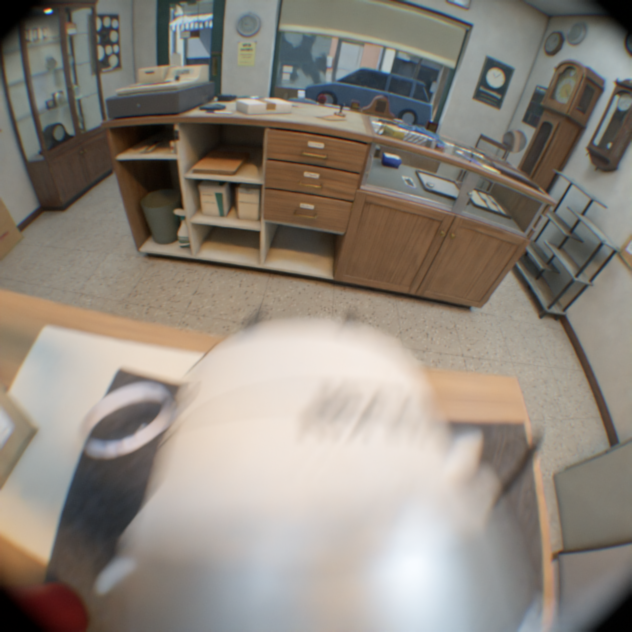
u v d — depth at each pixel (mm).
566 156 1781
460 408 301
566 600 573
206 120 980
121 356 277
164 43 2191
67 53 1152
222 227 1806
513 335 1704
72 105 1509
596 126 1373
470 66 2229
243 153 1384
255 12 1995
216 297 1529
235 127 1469
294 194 1237
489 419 294
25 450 179
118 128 1037
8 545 111
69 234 1721
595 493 759
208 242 1681
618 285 1342
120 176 1189
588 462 866
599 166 1373
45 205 1832
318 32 2254
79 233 1742
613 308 1379
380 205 1242
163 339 302
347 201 1255
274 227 1749
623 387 1197
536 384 1452
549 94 1633
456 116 2741
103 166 2246
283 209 1301
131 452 212
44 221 1802
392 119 2861
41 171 1565
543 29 1584
